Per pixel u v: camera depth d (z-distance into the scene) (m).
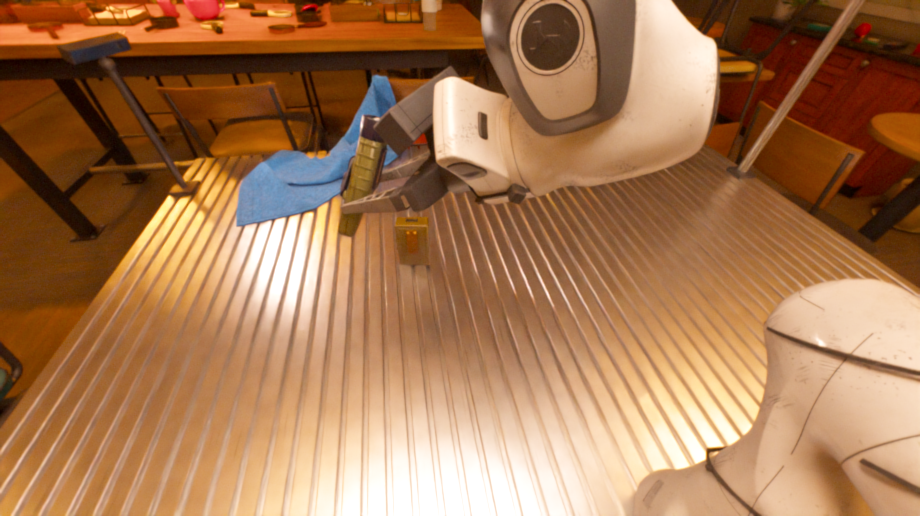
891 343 0.226
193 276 0.747
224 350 0.623
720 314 0.716
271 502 0.464
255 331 0.659
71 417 0.536
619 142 0.232
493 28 0.202
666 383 0.603
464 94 0.254
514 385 0.591
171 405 0.561
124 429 0.524
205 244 0.822
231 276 0.750
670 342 0.660
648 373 0.613
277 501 0.465
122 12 1.470
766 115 1.137
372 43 1.406
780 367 0.282
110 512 0.452
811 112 2.395
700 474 0.378
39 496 0.462
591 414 0.559
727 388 0.601
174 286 0.726
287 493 0.480
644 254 0.836
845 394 0.234
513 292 0.749
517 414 0.564
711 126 0.230
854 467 0.229
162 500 0.463
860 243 1.257
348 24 1.562
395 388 0.581
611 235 0.892
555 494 0.479
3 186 2.163
